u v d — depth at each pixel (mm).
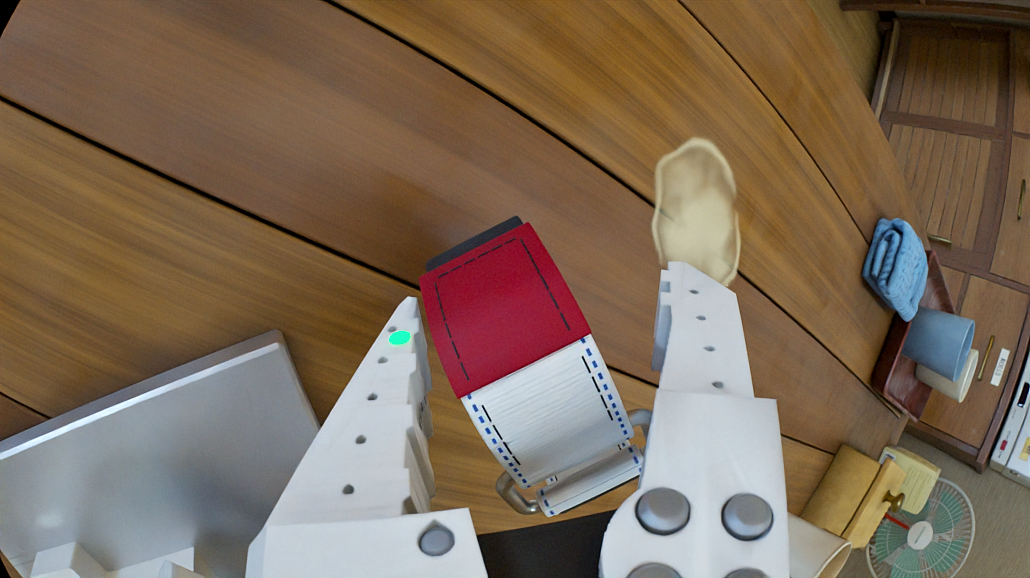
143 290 130
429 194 169
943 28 1259
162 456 130
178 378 131
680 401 66
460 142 169
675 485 56
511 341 89
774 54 231
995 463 893
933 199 1221
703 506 53
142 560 131
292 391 148
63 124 101
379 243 166
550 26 171
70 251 113
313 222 153
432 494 91
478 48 162
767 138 242
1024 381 863
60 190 106
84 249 116
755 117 234
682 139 214
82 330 120
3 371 104
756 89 229
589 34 179
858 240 321
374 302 170
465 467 206
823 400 356
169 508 134
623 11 183
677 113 209
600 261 210
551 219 194
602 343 223
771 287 275
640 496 55
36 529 105
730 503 52
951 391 428
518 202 186
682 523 51
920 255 331
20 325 106
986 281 1006
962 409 973
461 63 161
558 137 188
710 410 64
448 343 91
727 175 233
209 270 140
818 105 260
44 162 100
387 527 56
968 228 1096
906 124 1346
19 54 83
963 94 1179
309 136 145
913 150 1312
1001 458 855
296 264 154
